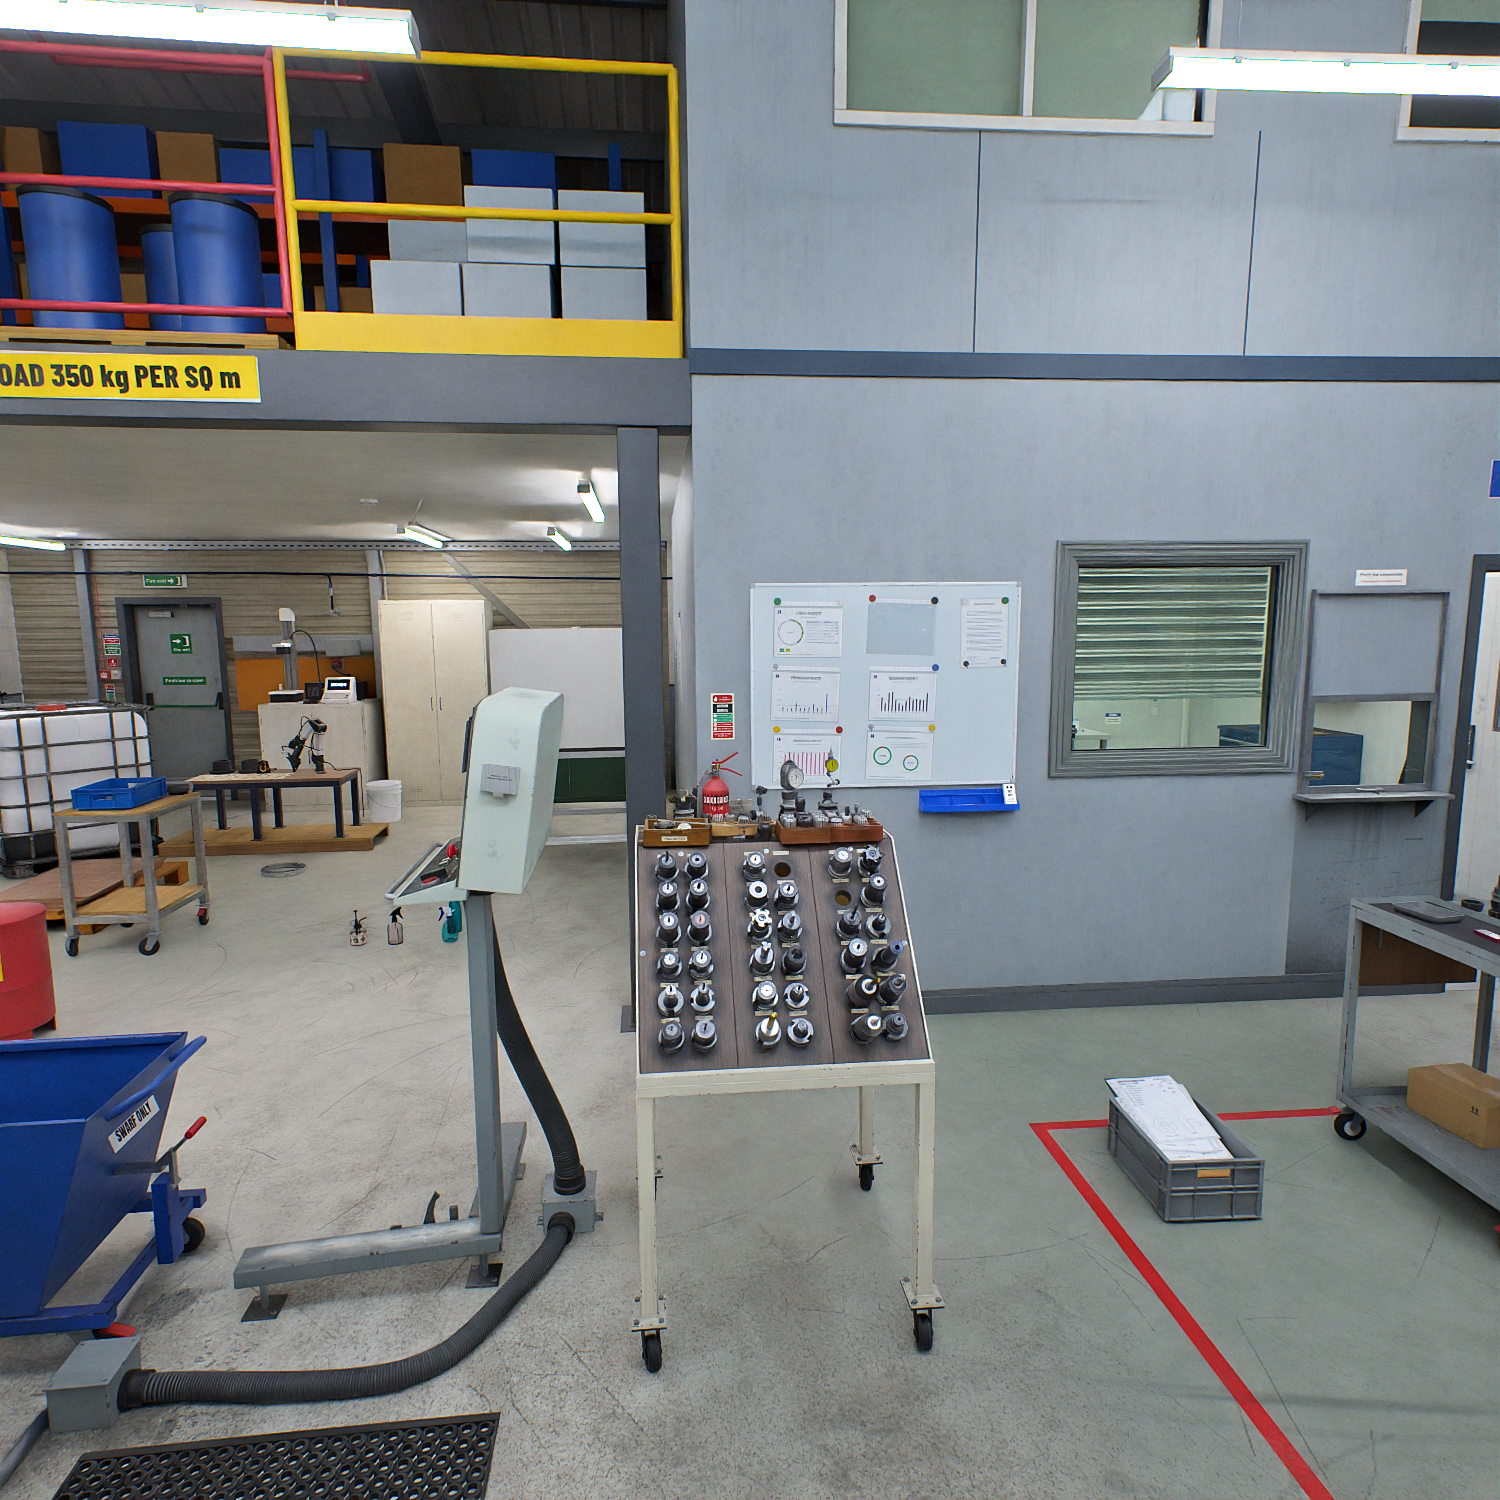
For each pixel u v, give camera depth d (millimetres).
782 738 4255
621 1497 2057
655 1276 2373
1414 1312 2591
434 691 9539
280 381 3865
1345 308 4243
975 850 4426
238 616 9896
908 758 4322
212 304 4208
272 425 3988
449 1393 2334
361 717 9434
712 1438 2198
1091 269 4116
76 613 9742
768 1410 2273
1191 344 4200
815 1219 2982
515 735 2454
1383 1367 2404
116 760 7465
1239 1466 2127
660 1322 2362
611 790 9842
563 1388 2343
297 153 6505
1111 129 4026
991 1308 2599
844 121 3923
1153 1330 2521
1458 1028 4341
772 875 2641
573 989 4847
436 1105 3703
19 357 3761
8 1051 2760
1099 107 4080
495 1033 2673
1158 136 4068
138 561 9738
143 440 4422
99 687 9801
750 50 3872
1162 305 4165
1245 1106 3656
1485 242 4262
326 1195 3136
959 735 4332
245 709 10006
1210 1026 4363
